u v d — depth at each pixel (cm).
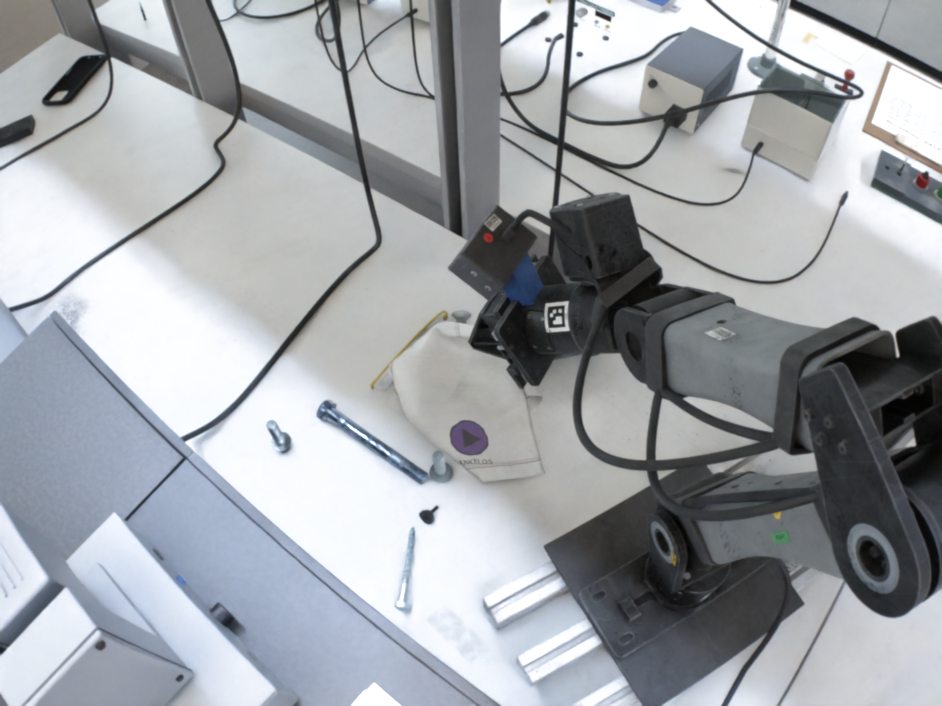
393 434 76.9
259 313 86.4
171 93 114.4
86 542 39.2
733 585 61.8
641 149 100.9
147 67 248.9
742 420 76.3
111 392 51.3
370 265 89.9
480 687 62.2
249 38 122.8
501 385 78.4
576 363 81.1
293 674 40.0
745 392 37.1
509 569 68.4
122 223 96.6
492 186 89.2
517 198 95.6
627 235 53.3
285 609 42.3
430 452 75.6
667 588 58.7
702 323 43.3
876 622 62.7
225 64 110.9
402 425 77.4
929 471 27.6
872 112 107.1
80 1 129.0
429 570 68.6
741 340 38.9
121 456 48.3
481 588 67.5
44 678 24.2
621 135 102.7
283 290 88.2
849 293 85.7
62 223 97.7
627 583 62.6
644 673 58.9
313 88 111.8
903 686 58.6
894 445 65.5
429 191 103.7
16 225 98.5
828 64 115.6
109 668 27.2
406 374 77.5
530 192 96.2
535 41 117.5
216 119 108.8
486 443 75.4
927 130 105.1
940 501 26.2
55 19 202.0
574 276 56.2
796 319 83.6
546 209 94.4
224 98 115.3
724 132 103.3
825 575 66.1
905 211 94.2
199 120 109.0
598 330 51.3
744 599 62.0
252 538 44.9
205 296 88.2
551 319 59.8
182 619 36.7
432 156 100.9
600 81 110.5
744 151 100.8
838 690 59.3
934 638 60.9
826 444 29.7
